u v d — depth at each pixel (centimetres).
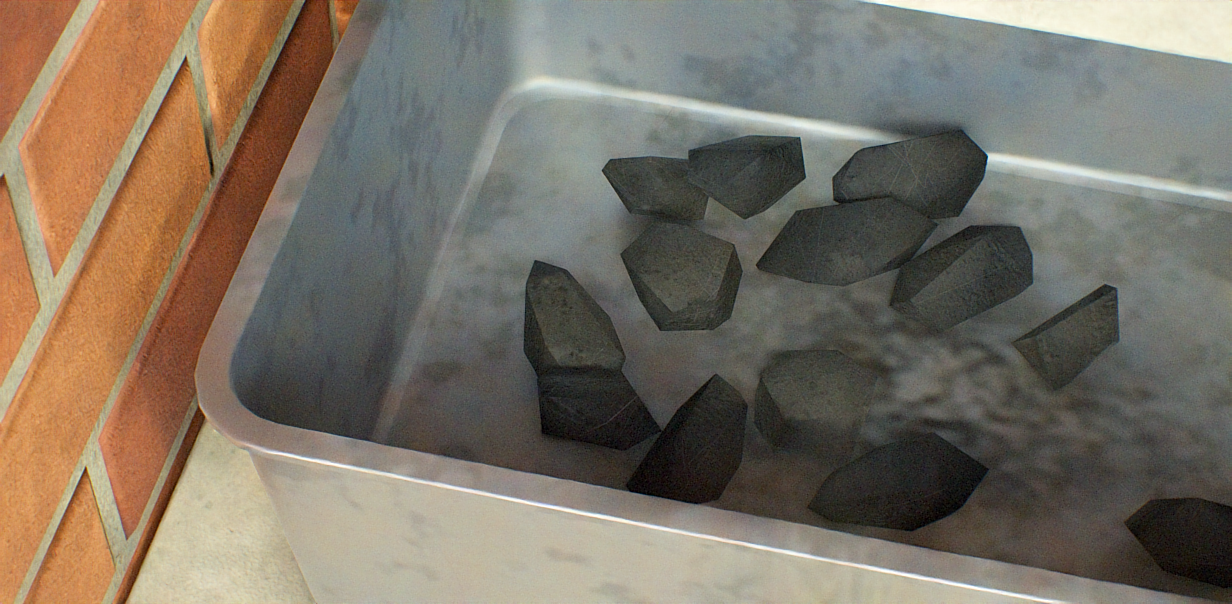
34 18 68.0
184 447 88.7
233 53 85.9
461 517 74.1
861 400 86.4
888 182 93.7
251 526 86.1
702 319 90.5
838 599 72.7
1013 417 88.5
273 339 77.7
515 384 89.7
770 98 97.7
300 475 74.4
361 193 84.3
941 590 70.8
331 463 71.8
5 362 70.6
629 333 91.3
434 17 89.9
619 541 72.9
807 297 92.4
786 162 93.9
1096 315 88.4
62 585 78.2
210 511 86.5
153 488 85.4
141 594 84.2
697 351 90.7
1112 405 88.8
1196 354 90.4
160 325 83.5
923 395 89.2
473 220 95.1
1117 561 84.3
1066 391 89.3
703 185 92.1
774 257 93.1
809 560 69.6
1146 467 87.0
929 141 93.9
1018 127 95.6
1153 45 46.6
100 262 76.5
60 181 72.4
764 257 93.3
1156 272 93.1
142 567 85.0
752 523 70.2
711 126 98.3
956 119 96.1
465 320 91.7
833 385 86.9
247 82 88.0
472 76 95.5
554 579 75.9
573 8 96.9
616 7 96.4
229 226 88.8
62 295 74.8
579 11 96.9
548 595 76.9
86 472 79.3
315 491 75.0
